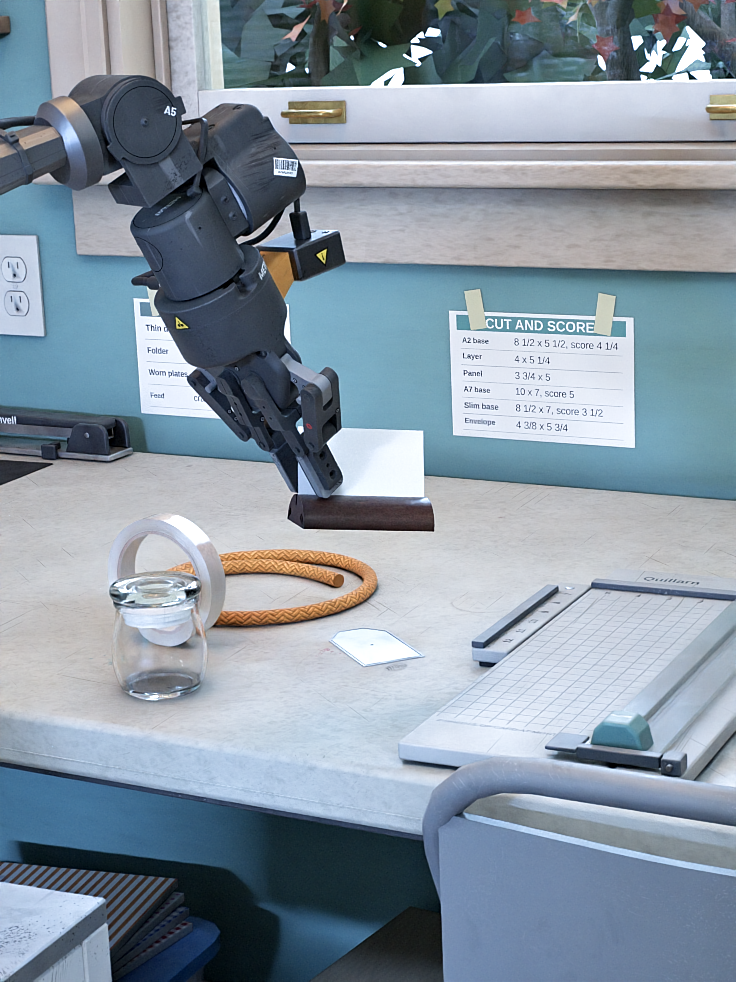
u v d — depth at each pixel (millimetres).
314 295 2161
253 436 1376
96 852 2487
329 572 1738
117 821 2459
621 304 1998
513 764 1198
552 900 1213
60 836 2509
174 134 1242
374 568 1786
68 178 1226
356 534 1902
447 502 2006
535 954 1229
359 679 1498
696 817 1144
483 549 1832
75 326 2320
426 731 1342
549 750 1299
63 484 2152
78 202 2261
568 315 2026
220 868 2400
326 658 1549
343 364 2163
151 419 2299
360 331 2144
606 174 1930
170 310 1286
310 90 2193
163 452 2302
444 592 1706
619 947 1192
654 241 1951
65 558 1862
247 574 1785
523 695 1402
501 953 1244
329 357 2170
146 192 1241
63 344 2334
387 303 2121
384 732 1388
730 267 1921
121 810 2452
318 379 1297
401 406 2141
